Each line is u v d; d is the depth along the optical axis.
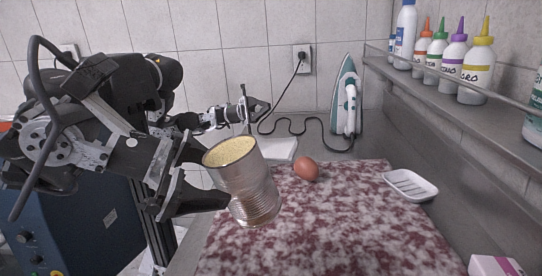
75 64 0.279
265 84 1.236
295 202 0.639
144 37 1.202
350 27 1.121
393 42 0.882
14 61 1.292
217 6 1.132
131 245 1.408
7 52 1.277
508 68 0.479
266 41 1.167
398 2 1.021
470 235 0.514
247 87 1.247
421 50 0.657
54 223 0.987
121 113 0.676
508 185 0.487
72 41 1.234
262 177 0.359
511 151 0.313
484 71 0.447
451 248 0.487
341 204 0.622
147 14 1.166
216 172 0.337
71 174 0.348
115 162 0.309
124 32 1.201
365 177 0.719
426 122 0.785
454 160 0.622
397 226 0.546
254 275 0.461
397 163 0.777
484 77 0.450
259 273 0.464
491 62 0.442
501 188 0.478
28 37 1.243
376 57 1.075
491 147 0.344
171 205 0.289
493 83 0.518
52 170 0.342
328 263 0.474
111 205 1.274
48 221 0.965
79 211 1.096
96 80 0.278
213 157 0.364
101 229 1.209
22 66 1.297
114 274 1.280
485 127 0.381
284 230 0.556
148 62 0.777
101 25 1.198
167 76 0.815
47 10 1.193
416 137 0.834
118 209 1.320
